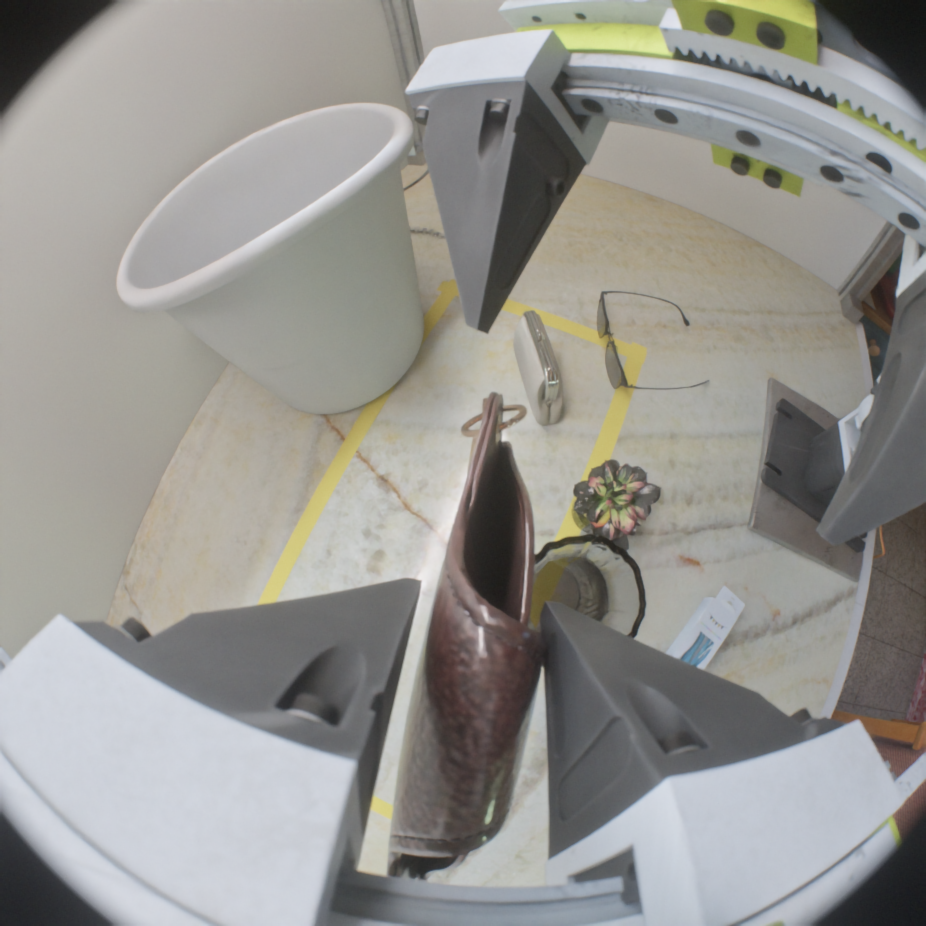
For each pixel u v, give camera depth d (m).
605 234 0.521
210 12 0.135
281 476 0.437
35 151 0.093
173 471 0.461
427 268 0.525
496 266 0.086
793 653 0.298
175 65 0.166
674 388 0.389
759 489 0.359
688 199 0.521
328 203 0.189
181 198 0.272
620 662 0.060
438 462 0.422
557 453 0.411
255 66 0.254
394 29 0.360
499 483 0.157
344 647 0.051
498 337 0.468
